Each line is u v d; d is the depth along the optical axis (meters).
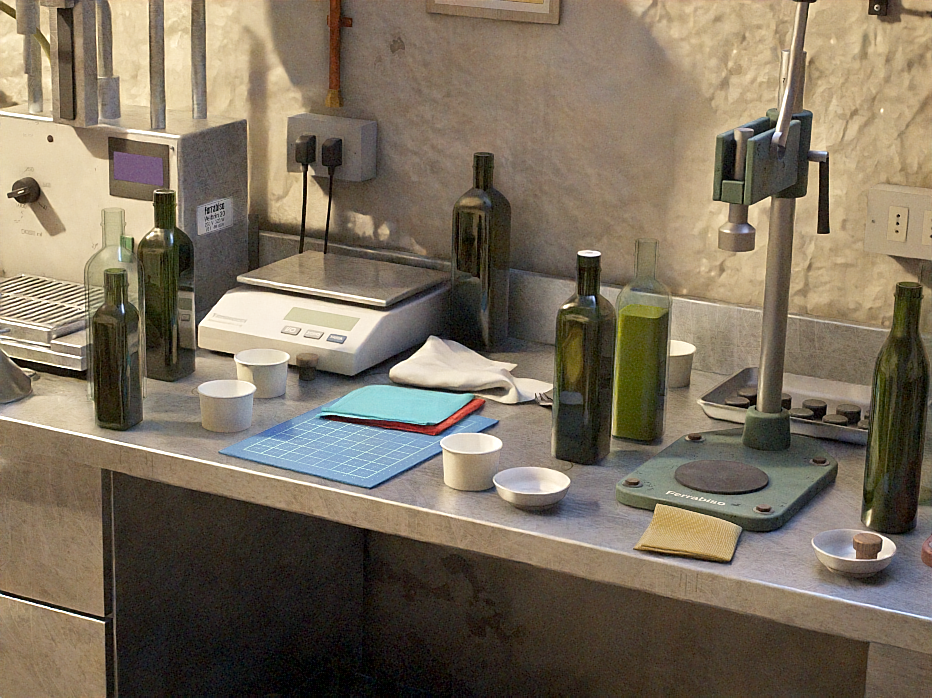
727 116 2.792
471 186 3.008
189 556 2.782
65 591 2.655
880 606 2.094
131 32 3.233
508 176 2.975
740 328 2.830
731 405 2.672
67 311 2.845
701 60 2.791
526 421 2.639
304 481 2.403
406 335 2.893
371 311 2.849
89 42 2.875
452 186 3.023
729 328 2.838
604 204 2.912
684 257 2.872
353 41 3.045
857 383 2.768
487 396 2.727
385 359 2.852
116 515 2.619
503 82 2.942
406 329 2.891
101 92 2.954
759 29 2.741
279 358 2.744
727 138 2.278
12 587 2.699
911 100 2.666
